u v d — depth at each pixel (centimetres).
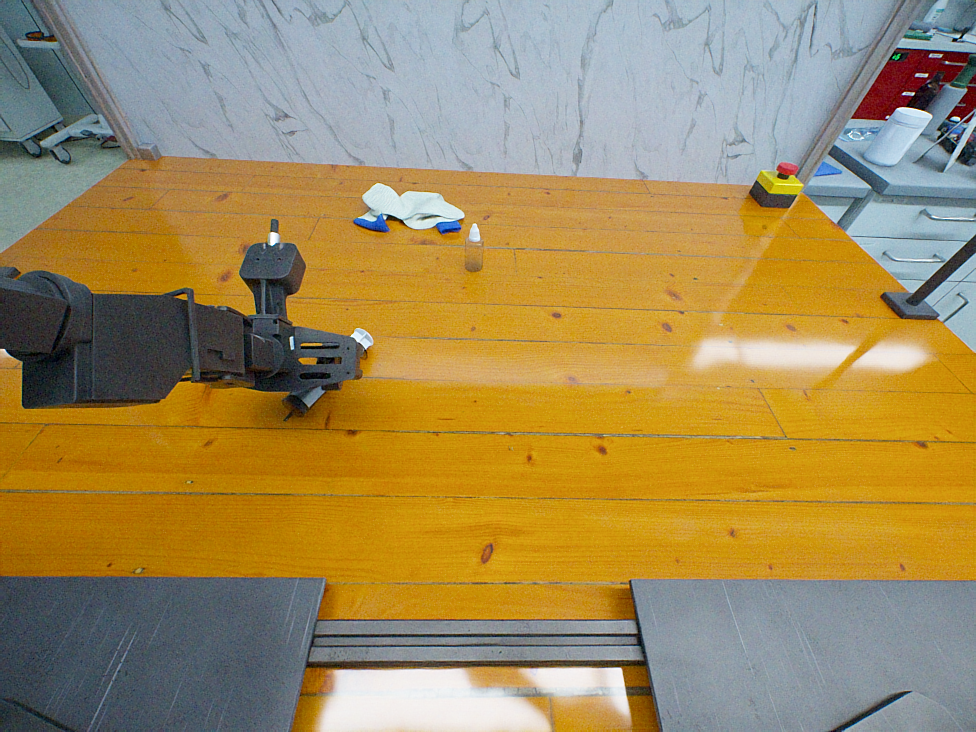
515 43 78.3
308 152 93.0
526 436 49.4
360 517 42.0
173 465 44.6
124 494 42.3
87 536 39.4
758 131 90.5
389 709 32.2
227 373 29.6
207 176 88.0
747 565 40.9
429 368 55.7
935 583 37.2
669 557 41.0
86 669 30.1
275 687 30.0
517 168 96.2
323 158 94.1
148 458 45.0
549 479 45.9
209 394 51.0
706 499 45.3
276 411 49.8
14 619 31.8
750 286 72.0
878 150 109.6
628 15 75.4
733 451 49.5
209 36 77.1
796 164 96.0
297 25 76.0
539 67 81.3
